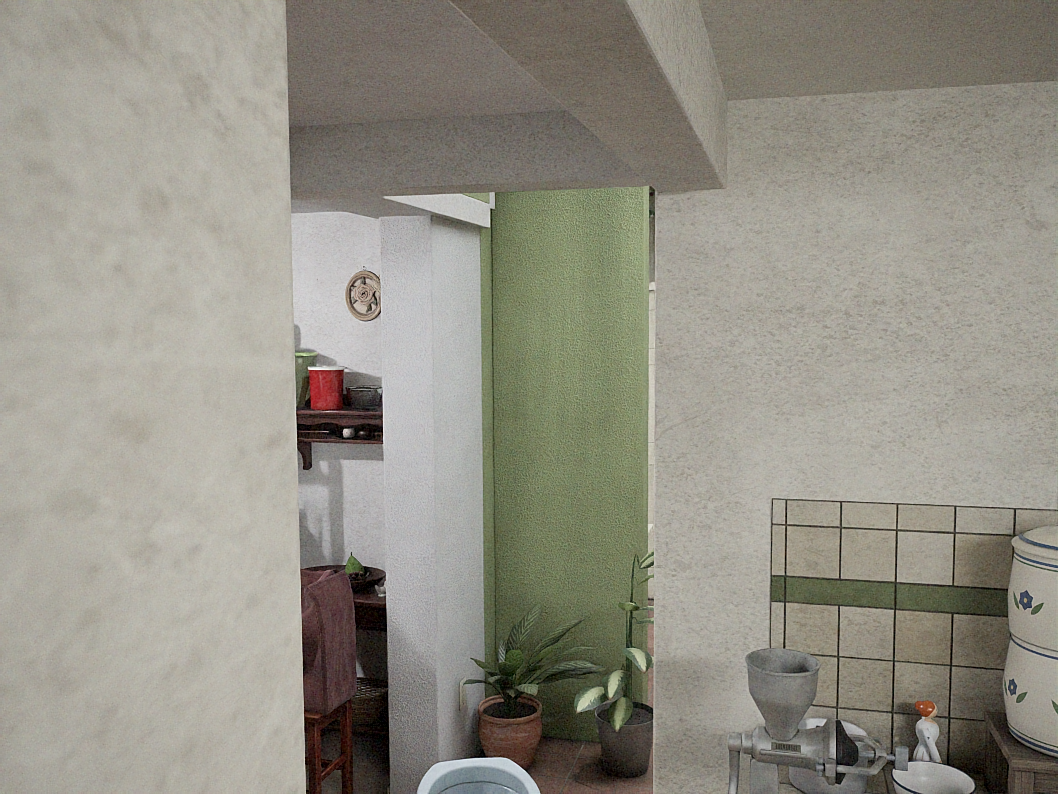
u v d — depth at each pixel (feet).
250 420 0.818
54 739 0.604
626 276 13.159
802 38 5.146
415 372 11.537
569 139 6.934
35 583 0.587
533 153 7.008
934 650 6.556
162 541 0.705
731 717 6.966
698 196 6.739
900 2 4.558
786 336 6.664
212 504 0.766
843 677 6.721
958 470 6.454
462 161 7.146
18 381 0.571
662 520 6.980
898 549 6.564
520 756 12.719
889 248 6.454
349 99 6.532
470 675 12.982
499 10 2.742
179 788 0.729
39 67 0.584
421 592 11.739
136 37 0.669
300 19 4.763
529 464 13.711
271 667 0.857
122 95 0.656
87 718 0.632
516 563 13.875
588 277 13.291
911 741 6.640
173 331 0.714
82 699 0.627
